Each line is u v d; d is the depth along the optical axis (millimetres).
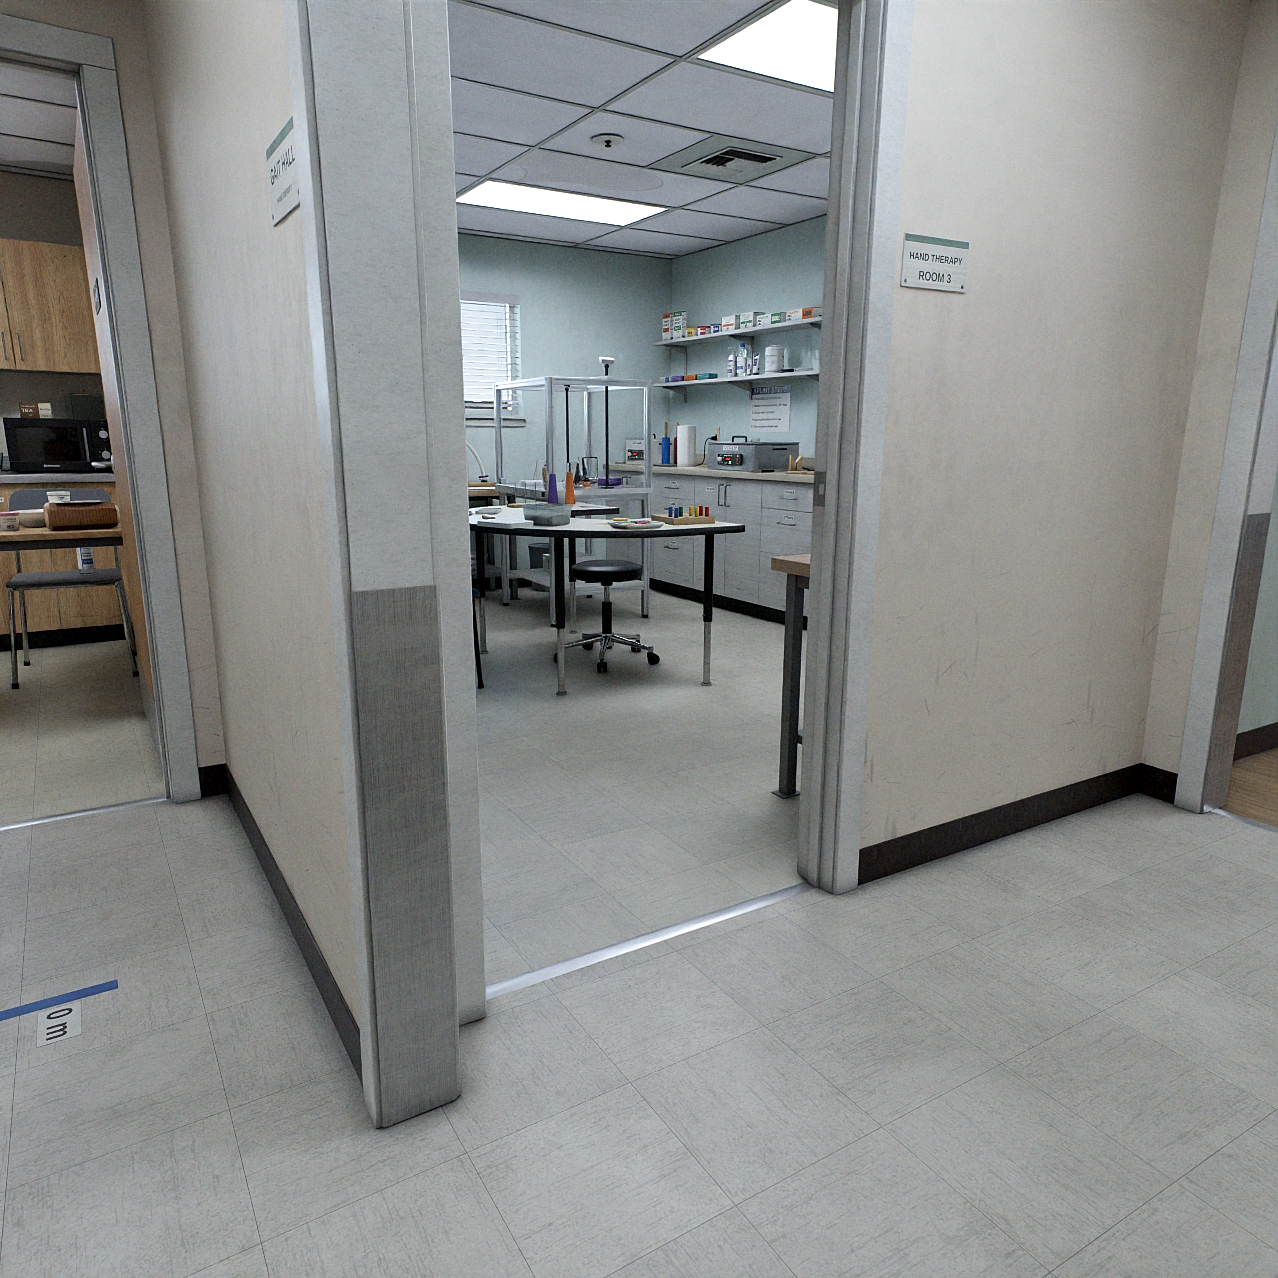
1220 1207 1396
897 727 2316
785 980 1938
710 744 3399
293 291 1432
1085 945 2083
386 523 1342
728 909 2217
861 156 1956
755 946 2065
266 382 1694
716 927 2142
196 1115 1565
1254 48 2493
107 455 4952
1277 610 3228
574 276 6633
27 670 4438
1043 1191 1416
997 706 2514
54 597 4828
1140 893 2321
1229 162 2565
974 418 2250
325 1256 1301
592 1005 1852
